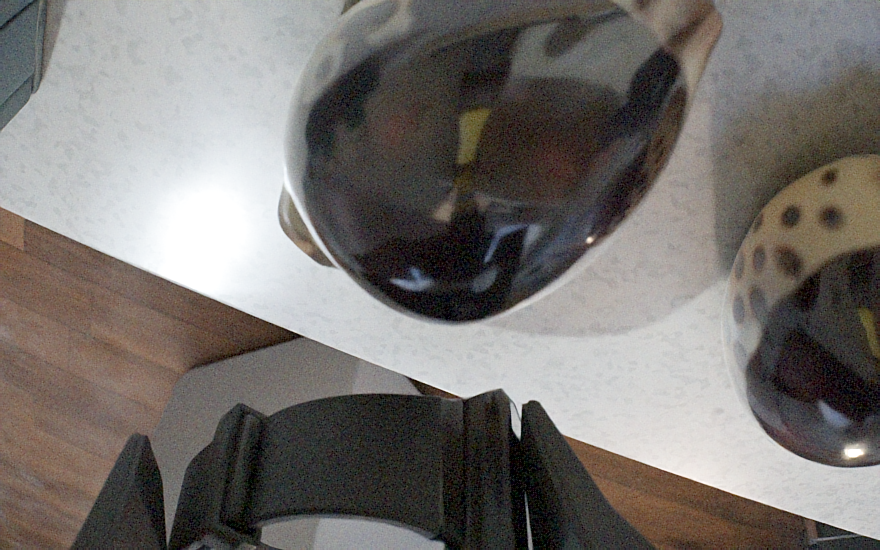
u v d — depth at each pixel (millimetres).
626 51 88
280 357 1491
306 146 97
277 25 119
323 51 101
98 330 1613
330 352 1419
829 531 1484
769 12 105
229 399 1476
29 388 1856
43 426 1994
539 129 86
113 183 148
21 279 1530
